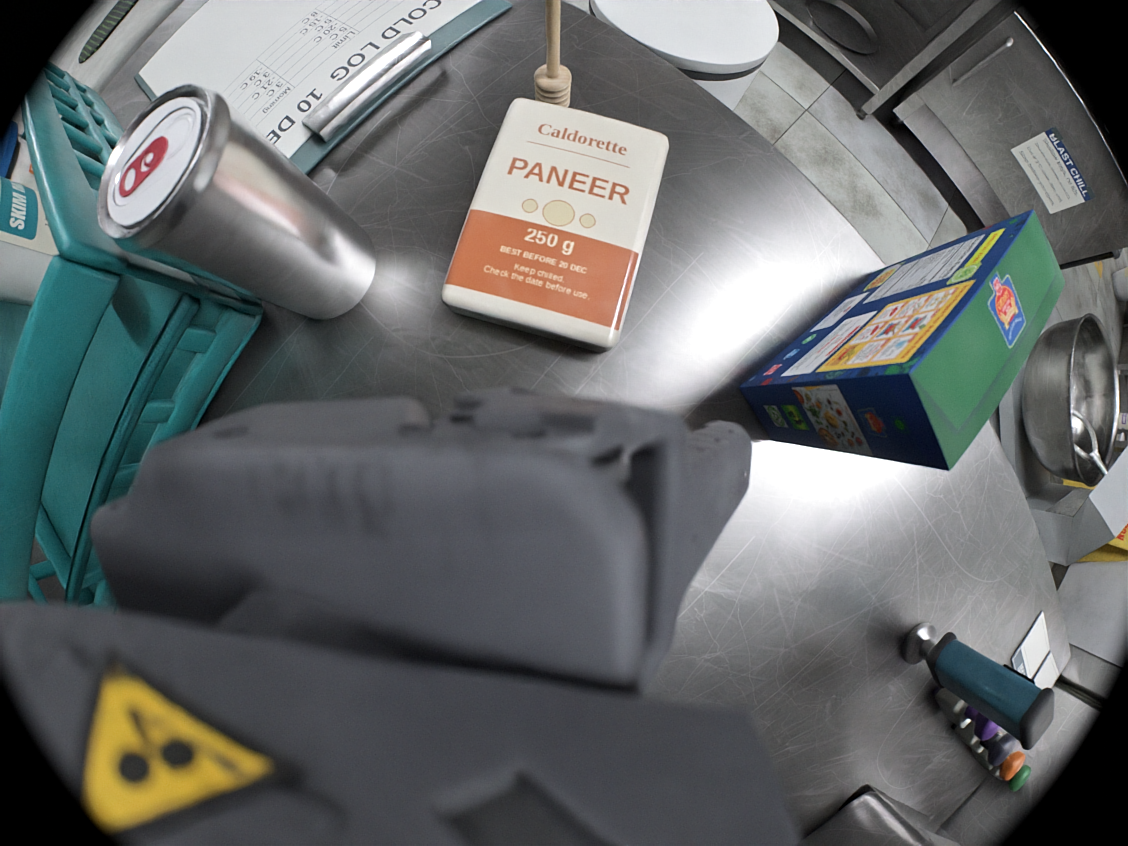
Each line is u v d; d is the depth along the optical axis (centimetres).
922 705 24.2
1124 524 51.1
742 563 23.5
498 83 22.7
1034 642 24.3
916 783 24.6
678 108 22.9
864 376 12.5
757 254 23.2
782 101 107.7
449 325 23.0
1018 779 18.3
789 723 23.9
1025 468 102.7
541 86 20.3
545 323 20.5
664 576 5.8
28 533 10.6
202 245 10.5
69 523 20.9
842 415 15.1
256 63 21.6
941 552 23.9
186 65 21.4
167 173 8.3
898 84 84.8
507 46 22.6
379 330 22.9
